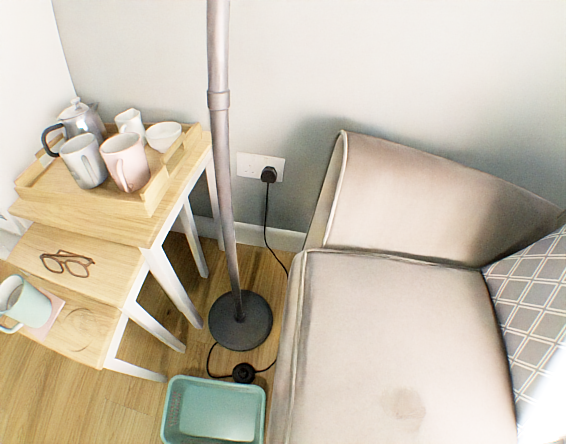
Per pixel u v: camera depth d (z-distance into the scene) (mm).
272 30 402
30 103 345
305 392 307
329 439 258
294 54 442
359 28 380
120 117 437
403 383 310
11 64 252
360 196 454
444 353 346
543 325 269
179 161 452
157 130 483
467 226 471
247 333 741
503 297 379
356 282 426
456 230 478
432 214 463
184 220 609
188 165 474
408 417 276
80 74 454
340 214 476
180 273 863
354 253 489
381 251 518
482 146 533
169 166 453
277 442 270
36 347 544
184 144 467
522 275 347
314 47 425
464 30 328
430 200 450
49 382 492
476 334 373
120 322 387
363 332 362
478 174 472
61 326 317
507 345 338
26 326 289
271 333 774
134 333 685
